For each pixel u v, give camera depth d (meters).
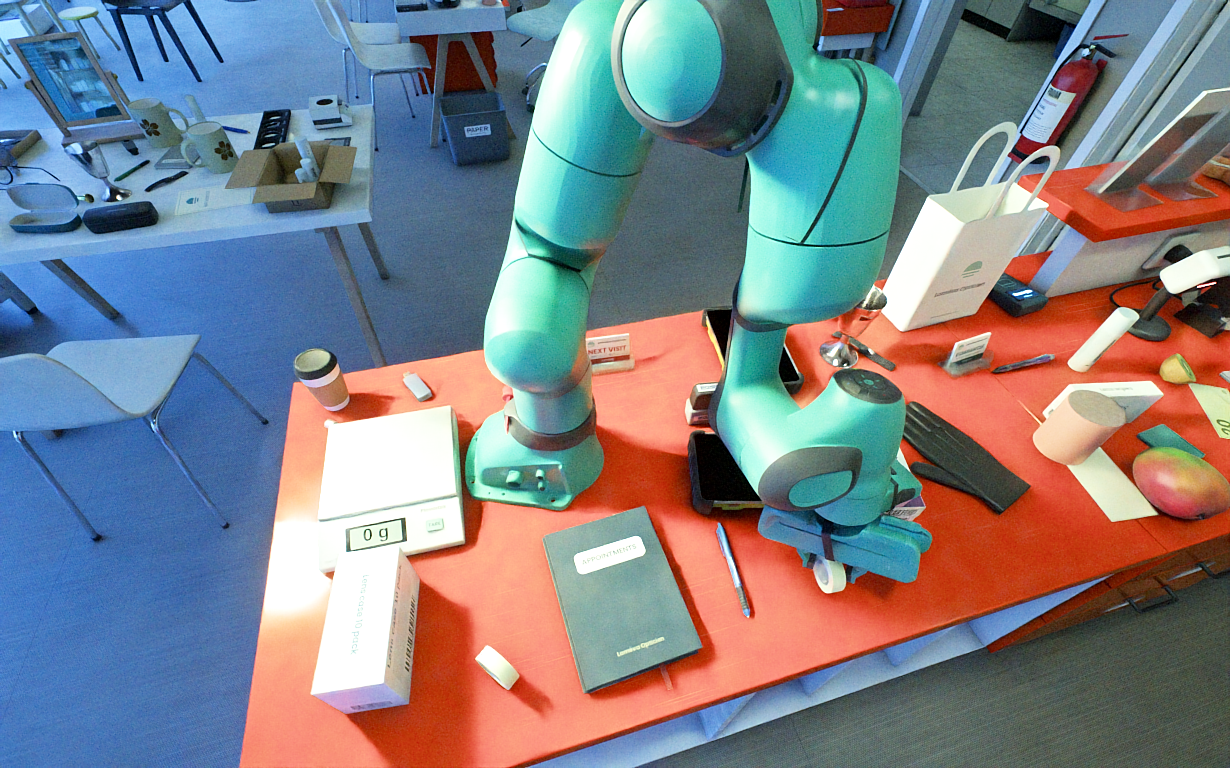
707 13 0.310
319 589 0.745
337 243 1.818
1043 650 1.590
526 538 0.803
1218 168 1.176
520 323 0.539
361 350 2.305
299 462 0.876
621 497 0.852
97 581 1.643
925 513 0.848
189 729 1.404
